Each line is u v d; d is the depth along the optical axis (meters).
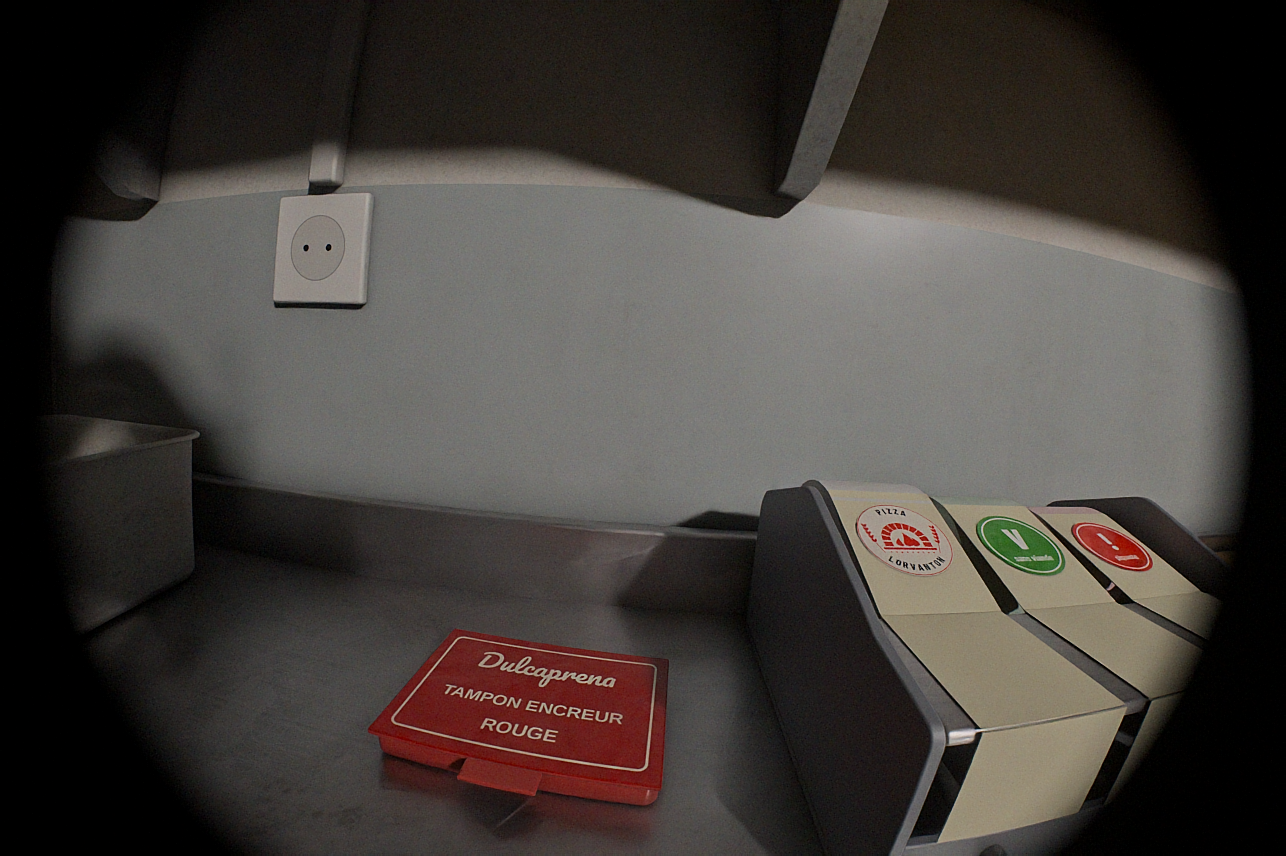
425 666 0.215
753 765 0.186
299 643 0.235
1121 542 0.200
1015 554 0.191
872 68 0.300
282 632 0.241
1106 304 0.314
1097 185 0.303
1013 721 0.101
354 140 0.312
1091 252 0.310
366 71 0.306
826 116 0.238
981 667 0.126
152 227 0.320
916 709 0.108
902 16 0.294
